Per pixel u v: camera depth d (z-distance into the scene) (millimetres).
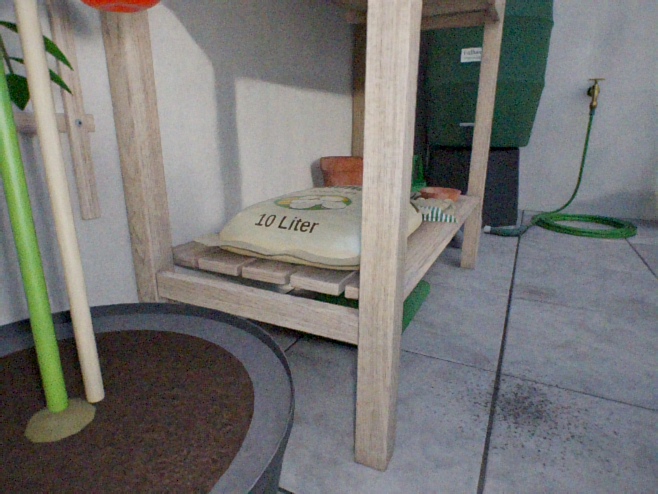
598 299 1122
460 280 1255
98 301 629
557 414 670
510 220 1936
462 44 1719
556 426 645
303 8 1041
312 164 1189
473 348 870
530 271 1335
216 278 871
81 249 594
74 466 245
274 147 1003
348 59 1316
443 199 1178
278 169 1032
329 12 1164
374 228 471
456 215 1006
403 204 465
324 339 891
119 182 635
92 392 299
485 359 830
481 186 1271
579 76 2057
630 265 1399
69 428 271
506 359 831
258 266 634
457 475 553
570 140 2141
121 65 575
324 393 721
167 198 724
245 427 277
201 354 364
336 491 528
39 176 531
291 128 1062
